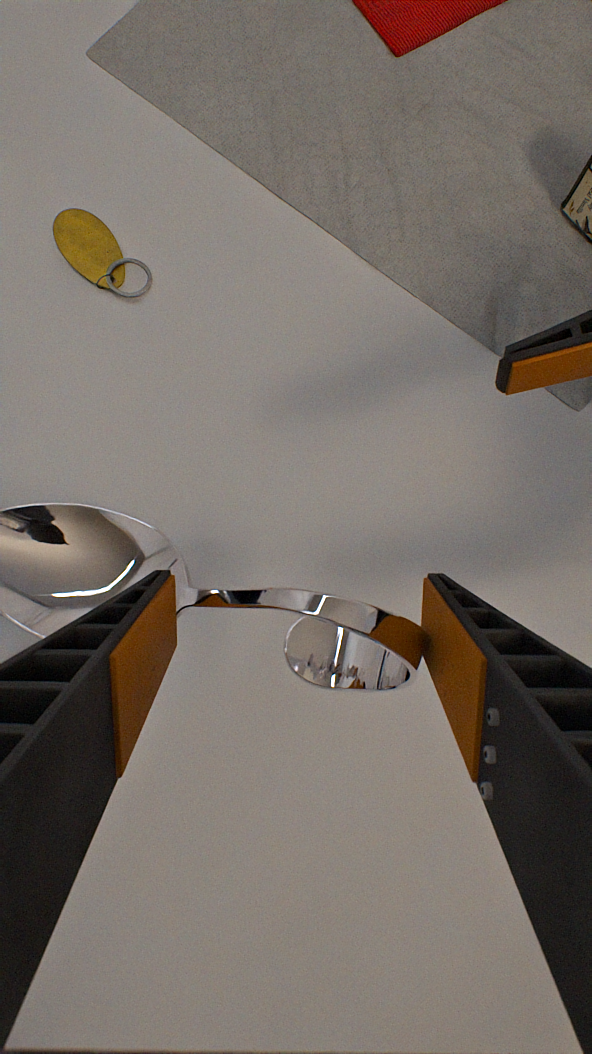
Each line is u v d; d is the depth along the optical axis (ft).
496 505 1.144
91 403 1.162
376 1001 0.984
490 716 0.334
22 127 1.272
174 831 1.024
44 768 0.266
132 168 1.260
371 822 1.034
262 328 1.200
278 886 1.012
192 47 1.317
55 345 1.182
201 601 0.516
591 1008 0.226
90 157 1.262
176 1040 0.966
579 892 0.236
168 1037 0.967
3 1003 0.231
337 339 1.200
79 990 0.976
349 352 1.195
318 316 1.208
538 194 1.264
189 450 1.149
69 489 1.129
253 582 1.105
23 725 0.271
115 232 1.231
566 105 1.313
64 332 1.188
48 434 1.148
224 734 1.055
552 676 0.350
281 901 1.008
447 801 1.043
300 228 1.244
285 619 1.094
